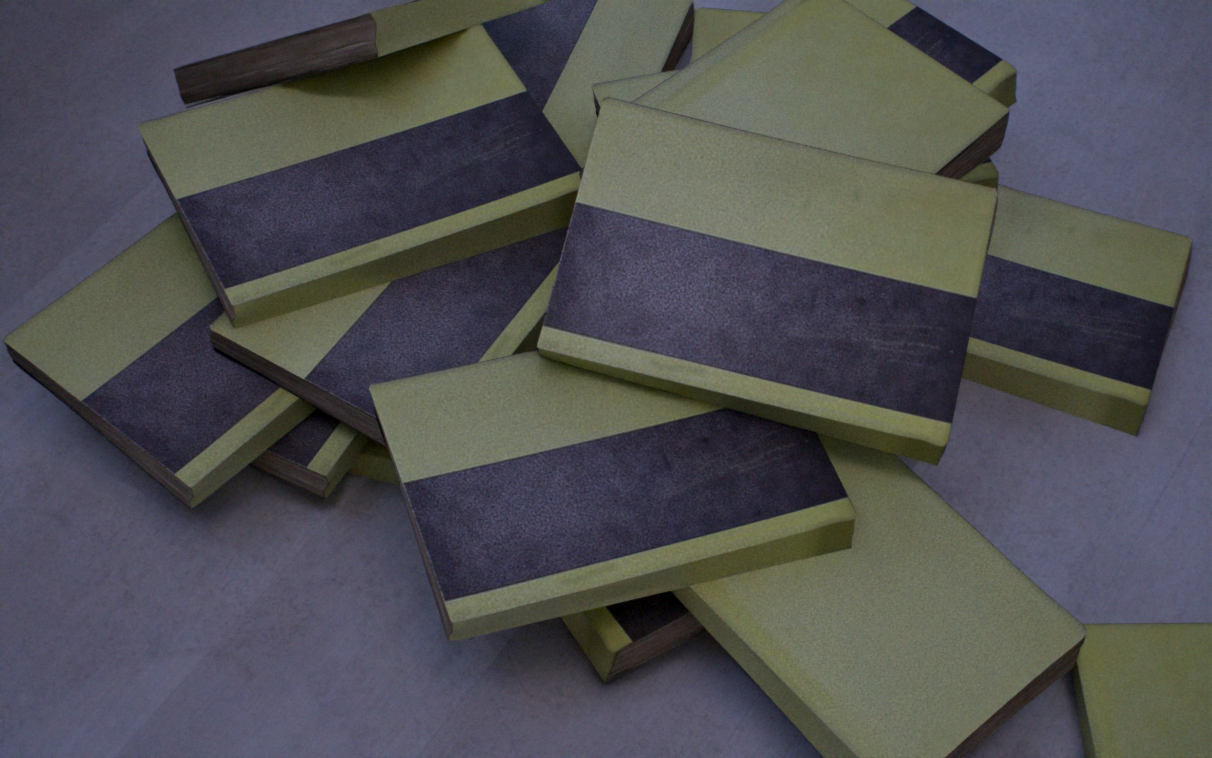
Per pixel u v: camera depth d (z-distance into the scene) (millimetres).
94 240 915
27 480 827
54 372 786
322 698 766
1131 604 807
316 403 786
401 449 738
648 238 769
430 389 757
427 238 805
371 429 777
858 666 728
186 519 818
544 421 755
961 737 716
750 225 772
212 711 761
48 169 943
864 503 771
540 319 808
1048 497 840
